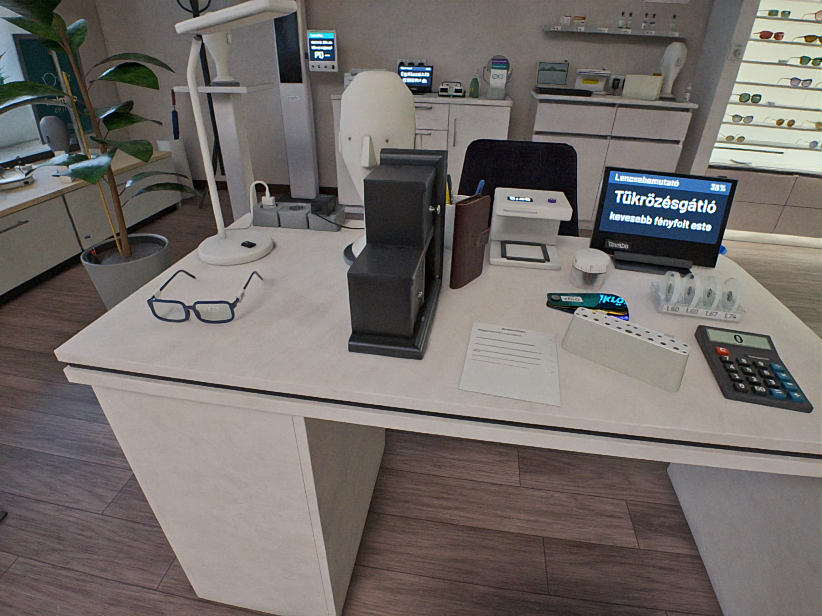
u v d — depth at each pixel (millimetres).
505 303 728
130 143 1411
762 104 2617
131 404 651
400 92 684
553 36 2887
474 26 2929
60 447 1351
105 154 1375
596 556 1098
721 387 545
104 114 1516
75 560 1047
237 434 646
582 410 514
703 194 812
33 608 943
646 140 2780
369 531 1150
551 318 690
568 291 769
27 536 1091
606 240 876
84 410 1496
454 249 728
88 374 601
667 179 821
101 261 1660
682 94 2937
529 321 681
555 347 620
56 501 1185
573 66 2960
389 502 1227
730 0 2444
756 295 783
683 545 1121
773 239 3011
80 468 1286
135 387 598
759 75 2668
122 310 683
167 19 3182
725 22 2491
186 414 641
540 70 2907
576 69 2966
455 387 545
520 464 1350
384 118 674
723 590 983
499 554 1102
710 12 2671
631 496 1253
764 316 711
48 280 2322
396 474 1310
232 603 974
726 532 1004
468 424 537
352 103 673
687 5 2674
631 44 2837
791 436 479
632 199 846
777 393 519
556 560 1089
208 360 580
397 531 1152
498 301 733
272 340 623
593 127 2752
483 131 2856
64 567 1030
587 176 2912
